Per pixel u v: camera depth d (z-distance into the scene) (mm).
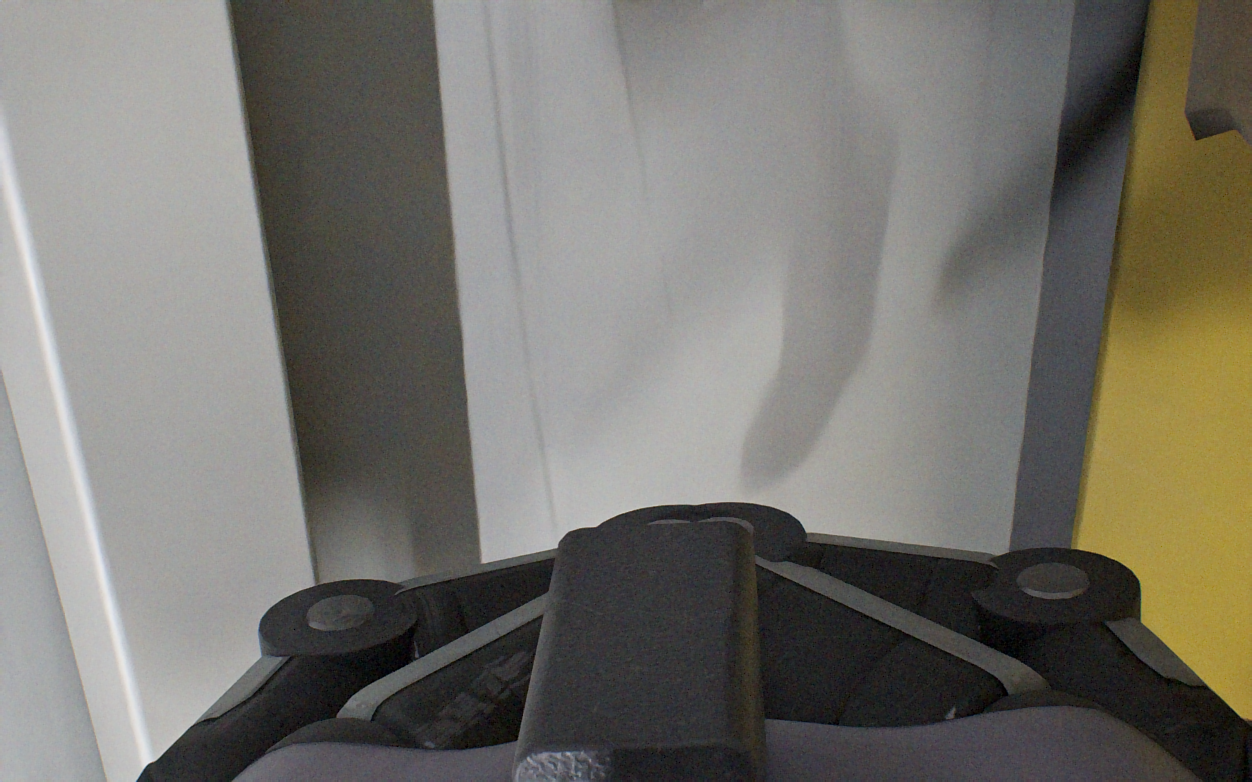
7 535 211
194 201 188
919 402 315
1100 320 340
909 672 170
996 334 320
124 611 205
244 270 195
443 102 223
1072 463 356
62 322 184
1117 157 320
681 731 115
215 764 170
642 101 243
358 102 215
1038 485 352
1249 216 267
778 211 270
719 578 133
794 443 297
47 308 182
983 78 287
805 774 144
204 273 192
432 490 251
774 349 284
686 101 248
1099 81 306
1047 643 178
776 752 147
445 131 225
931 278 301
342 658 185
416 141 223
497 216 236
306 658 184
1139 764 147
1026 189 307
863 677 173
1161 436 296
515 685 176
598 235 249
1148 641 176
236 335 198
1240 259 271
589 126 239
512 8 223
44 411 193
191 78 181
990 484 341
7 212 177
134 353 191
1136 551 310
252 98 206
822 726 152
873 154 278
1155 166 276
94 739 233
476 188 232
